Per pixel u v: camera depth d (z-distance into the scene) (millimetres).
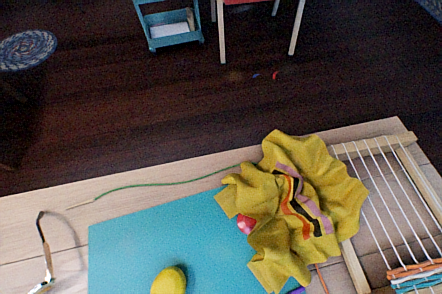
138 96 1478
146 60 1645
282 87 1522
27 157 1258
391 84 1540
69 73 1577
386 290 326
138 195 415
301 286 339
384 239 380
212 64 1627
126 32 1801
